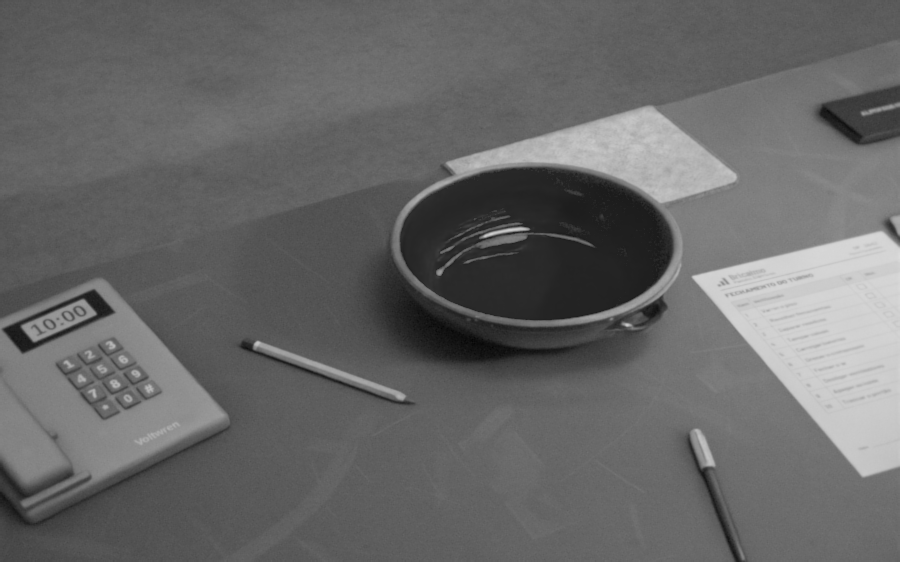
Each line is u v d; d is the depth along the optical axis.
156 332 1.205
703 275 1.255
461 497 1.052
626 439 1.097
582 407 1.126
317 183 2.510
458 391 1.143
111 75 2.818
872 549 1.006
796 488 1.054
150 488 1.063
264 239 1.307
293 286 1.252
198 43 2.916
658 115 1.459
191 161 2.571
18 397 1.045
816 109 1.472
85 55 2.884
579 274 1.240
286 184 2.509
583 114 2.679
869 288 1.238
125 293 1.247
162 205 2.463
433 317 1.163
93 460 1.057
